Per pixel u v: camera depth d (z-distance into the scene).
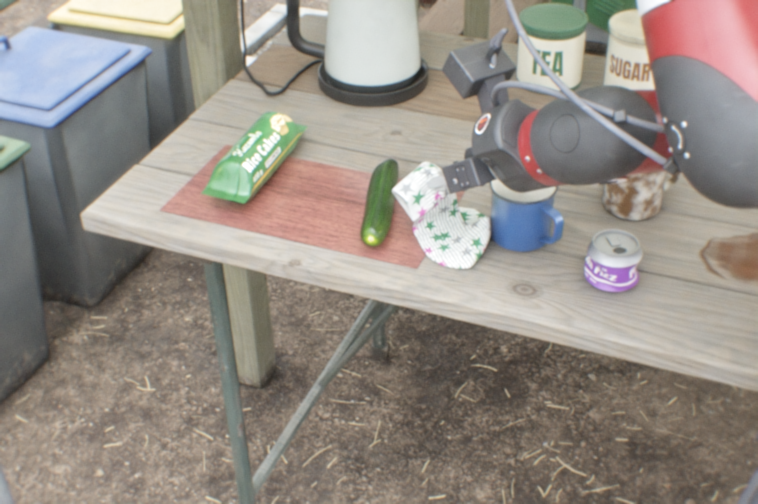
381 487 2.011
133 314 2.452
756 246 1.351
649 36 0.906
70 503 1.999
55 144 2.171
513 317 1.255
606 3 3.300
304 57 1.829
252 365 2.205
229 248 1.379
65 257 2.380
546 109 1.071
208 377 2.273
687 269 1.317
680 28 0.874
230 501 1.994
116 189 1.500
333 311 2.442
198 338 2.378
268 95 1.719
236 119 1.657
